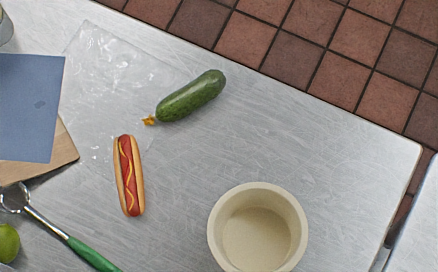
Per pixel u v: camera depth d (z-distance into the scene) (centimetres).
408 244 138.7
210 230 130.0
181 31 247.0
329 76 241.6
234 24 247.0
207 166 143.5
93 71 148.8
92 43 150.3
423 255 138.1
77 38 150.7
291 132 144.5
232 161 143.6
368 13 246.3
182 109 142.3
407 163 142.3
